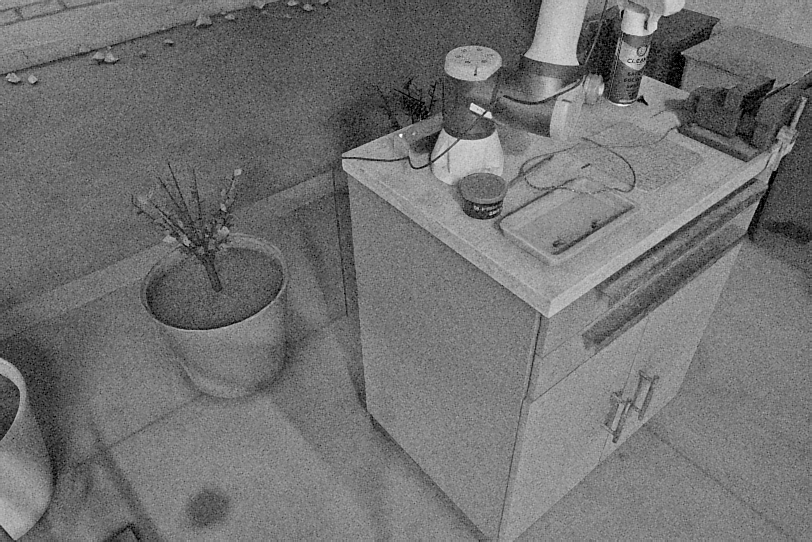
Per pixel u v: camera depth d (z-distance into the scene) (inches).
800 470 66.02
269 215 99.28
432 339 49.42
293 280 88.23
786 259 90.19
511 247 38.94
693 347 63.21
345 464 67.11
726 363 76.57
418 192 43.32
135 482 65.83
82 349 79.32
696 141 47.80
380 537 61.27
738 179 44.80
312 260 91.29
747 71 83.04
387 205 45.85
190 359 68.03
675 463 66.77
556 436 49.81
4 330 81.85
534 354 40.55
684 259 47.34
